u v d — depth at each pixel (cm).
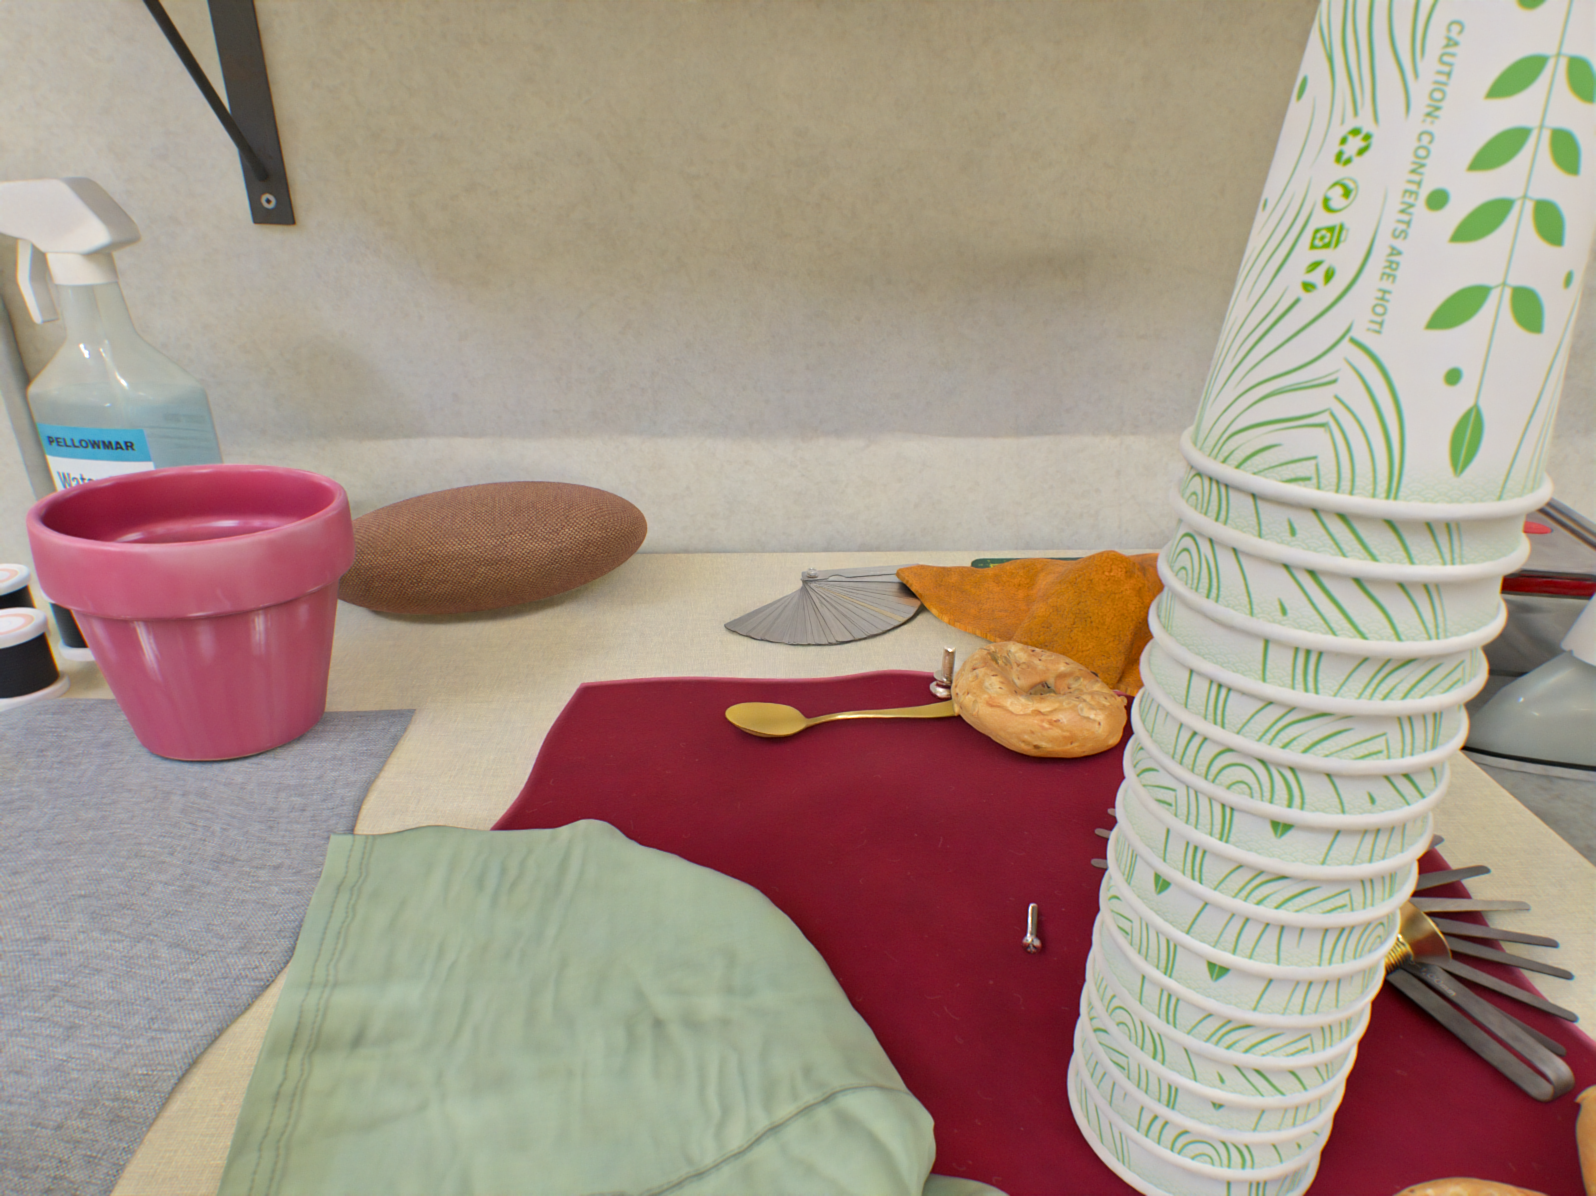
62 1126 32.7
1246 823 25.4
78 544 44.6
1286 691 23.5
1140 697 29.3
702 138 69.7
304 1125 33.0
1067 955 40.6
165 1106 33.9
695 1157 30.3
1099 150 71.5
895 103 69.5
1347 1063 29.6
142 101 66.9
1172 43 69.0
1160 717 27.0
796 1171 28.3
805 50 67.9
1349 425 21.0
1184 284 75.8
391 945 40.3
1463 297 19.7
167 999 37.9
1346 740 23.6
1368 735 23.5
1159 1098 29.9
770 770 52.4
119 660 48.2
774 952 38.2
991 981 39.3
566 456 78.5
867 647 65.6
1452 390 20.3
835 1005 36.5
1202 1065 28.7
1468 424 20.5
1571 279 20.1
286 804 49.2
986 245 73.8
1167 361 78.1
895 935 41.3
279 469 56.9
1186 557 25.3
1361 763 23.6
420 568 63.3
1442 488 20.9
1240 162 72.4
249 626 48.7
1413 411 20.5
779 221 72.3
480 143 69.1
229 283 71.9
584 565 67.1
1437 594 22.1
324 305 72.9
